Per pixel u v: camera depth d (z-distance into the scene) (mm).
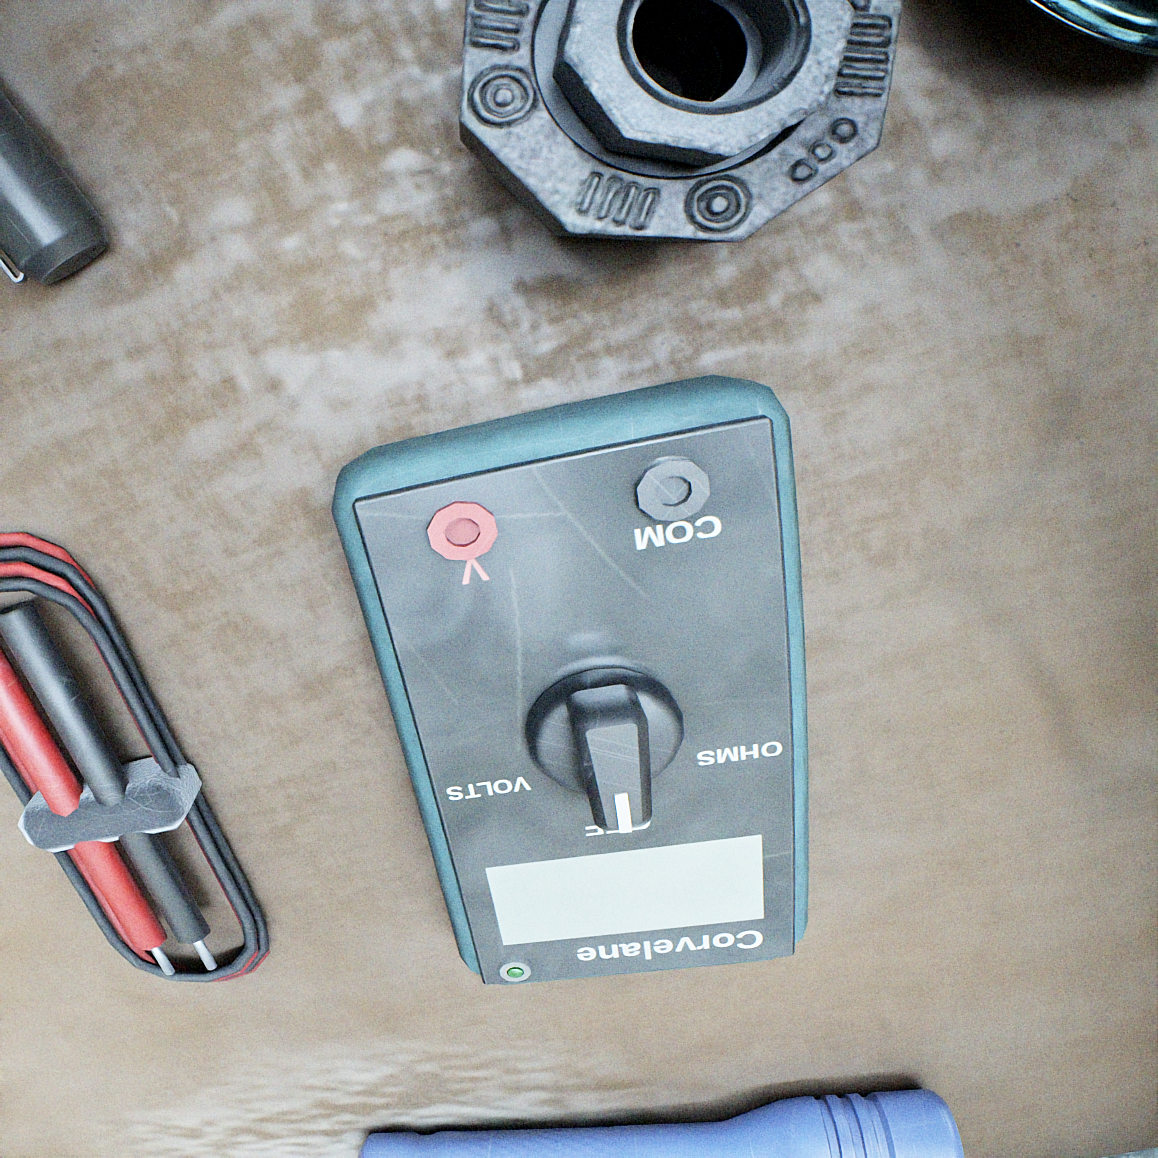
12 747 243
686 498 158
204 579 217
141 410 195
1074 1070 259
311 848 259
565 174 118
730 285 160
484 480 164
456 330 175
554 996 277
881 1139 252
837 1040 268
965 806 216
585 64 100
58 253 164
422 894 262
